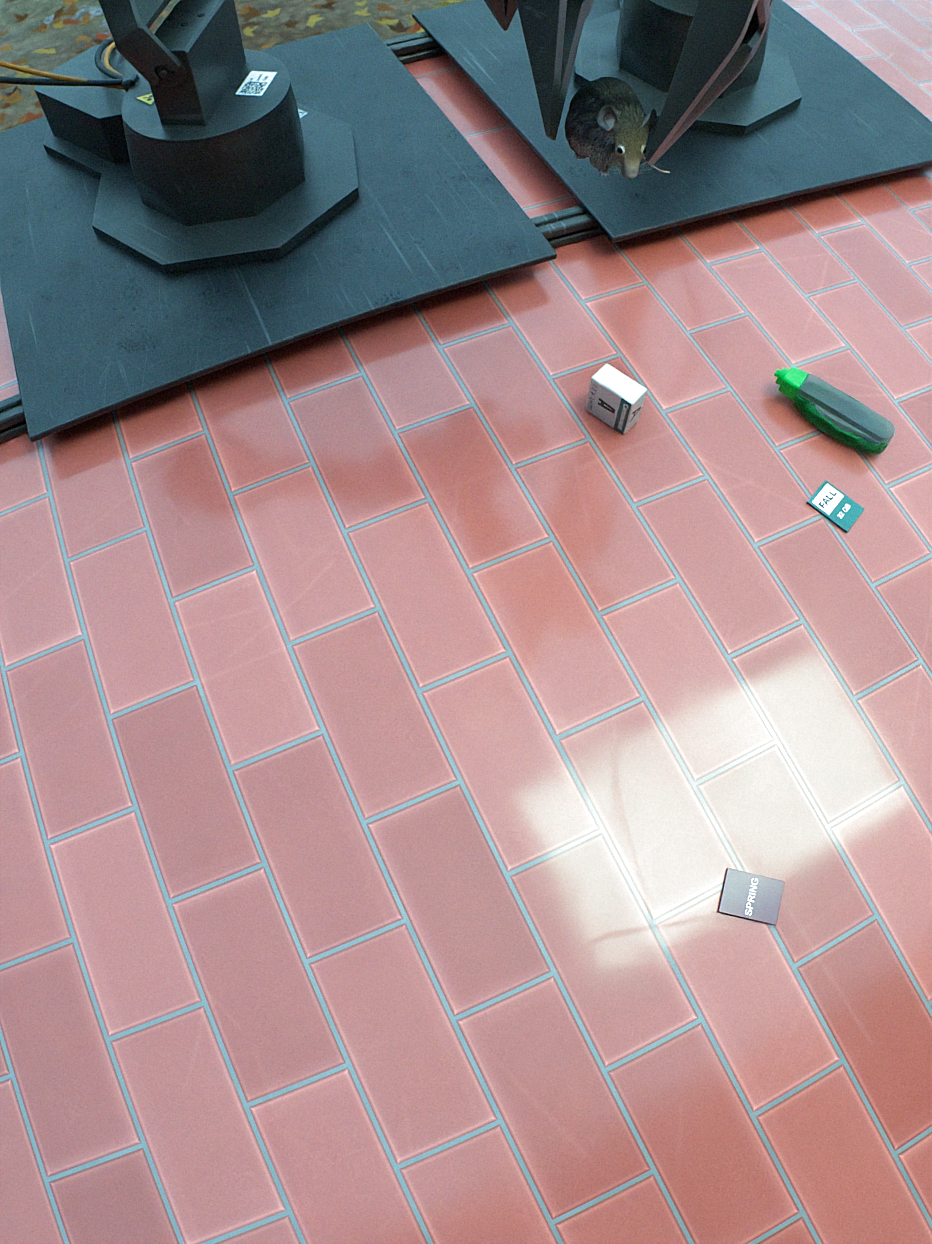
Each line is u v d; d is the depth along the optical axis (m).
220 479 0.524
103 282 0.567
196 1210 0.347
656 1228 0.346
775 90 0.671
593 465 0.530
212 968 0.399
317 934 0.408
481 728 0.456
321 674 0.469
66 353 0.538
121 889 0.414
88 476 0.525
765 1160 0.359
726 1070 0.378
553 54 0.300
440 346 0.572
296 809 0.436
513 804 0.438
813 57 0.716
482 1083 0.377
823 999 0.393
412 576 0.495
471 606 0.487
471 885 0.420
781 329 0.586
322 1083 0.376
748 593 0.493
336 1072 0.378
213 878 0.419
